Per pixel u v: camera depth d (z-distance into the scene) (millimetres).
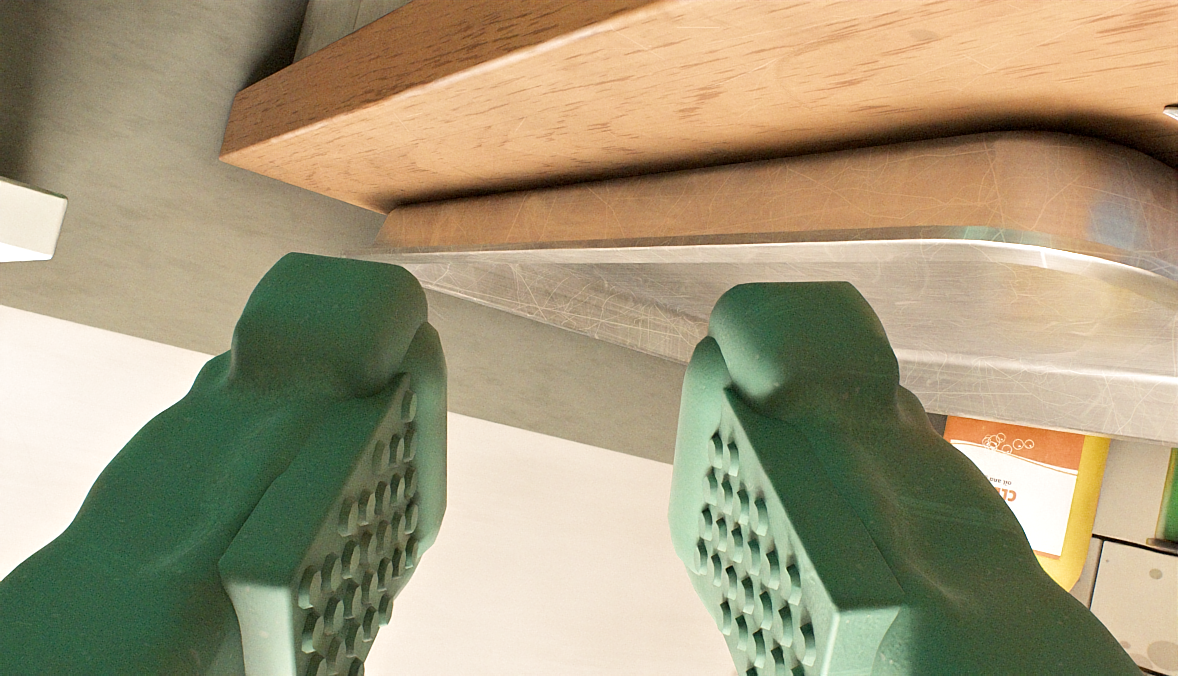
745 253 313
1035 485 701
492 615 706
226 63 607
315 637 83
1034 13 207
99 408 584
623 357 745
